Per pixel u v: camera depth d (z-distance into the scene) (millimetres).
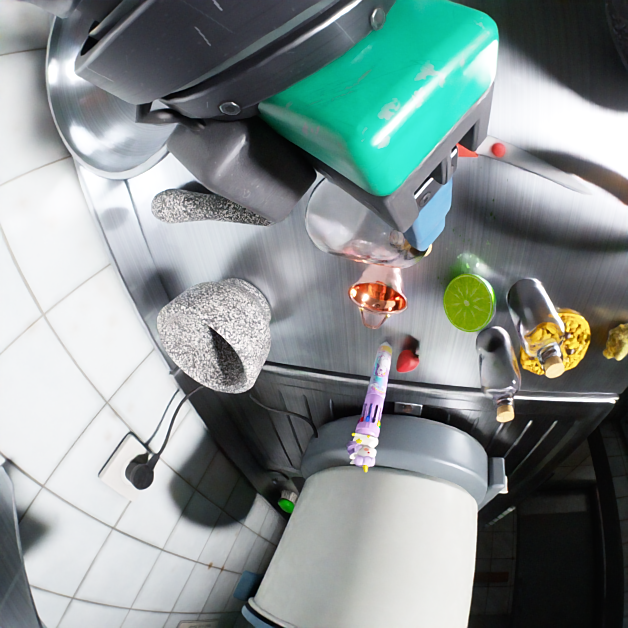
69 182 233
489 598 1305
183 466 457
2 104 121
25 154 169
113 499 299
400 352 327
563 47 102
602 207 160
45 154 193
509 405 201
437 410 375
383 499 300
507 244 216
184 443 463
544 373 269
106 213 278
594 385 259
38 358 220
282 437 570
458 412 365
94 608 197
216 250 320
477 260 234
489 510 565
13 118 140
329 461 386
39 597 126
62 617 139
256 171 53
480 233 219
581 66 104
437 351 309
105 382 312
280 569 270
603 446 1144
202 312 251
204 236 312
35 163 184
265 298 341
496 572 1466
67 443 246
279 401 480
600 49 86
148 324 365
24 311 202
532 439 356
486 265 234
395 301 262
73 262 258
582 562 1238
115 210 290
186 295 271
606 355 215
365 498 307
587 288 204
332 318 327
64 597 161
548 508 1827
